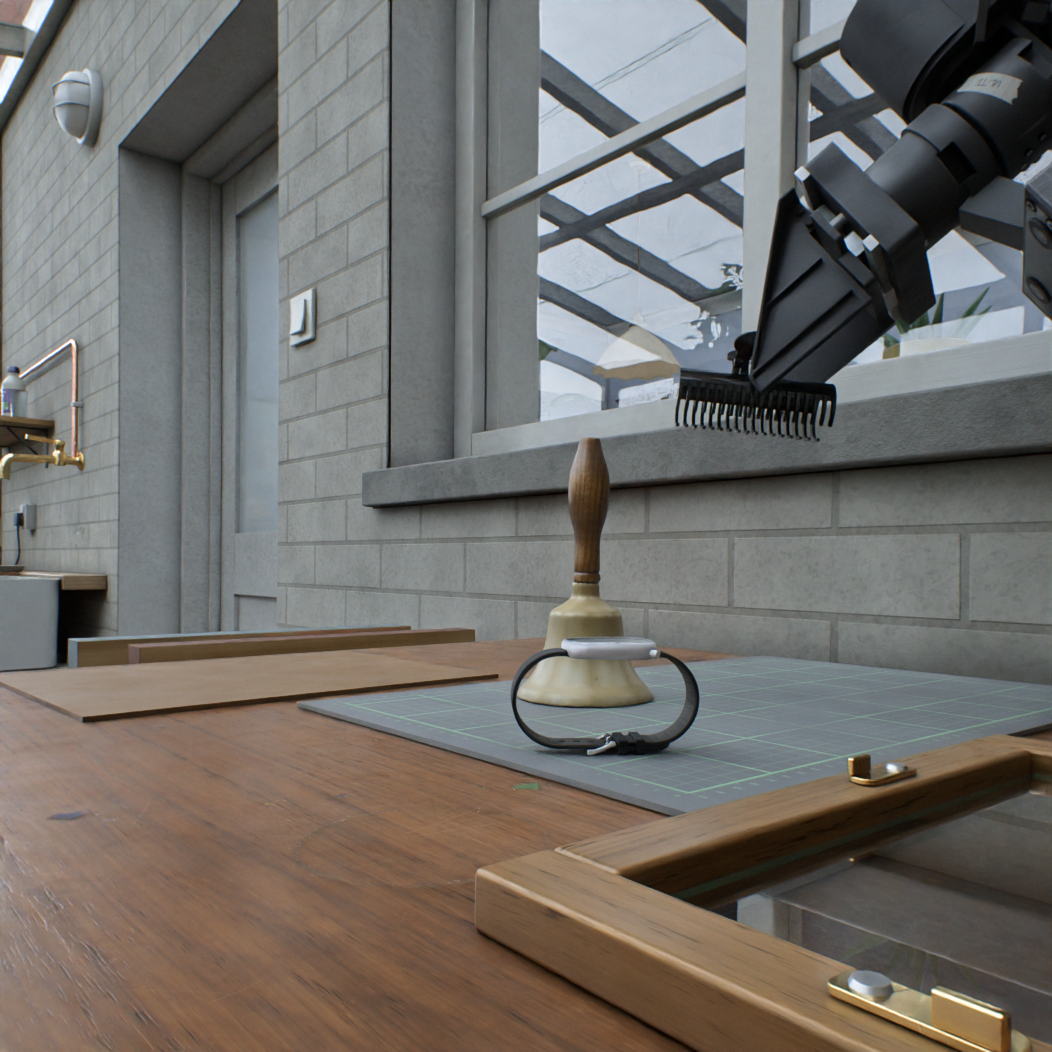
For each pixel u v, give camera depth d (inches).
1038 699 22.36
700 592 35.69
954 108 18.63
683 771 14.09
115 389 97.45
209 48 78.07
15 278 136.60
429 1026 6.60
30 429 119.96
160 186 99.40
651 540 37.72
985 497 27.38
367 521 56.07
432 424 56.56
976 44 18.35
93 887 9.36
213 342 101.41
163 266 99.57
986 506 27.35
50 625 95.95
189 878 9.61
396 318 54.86
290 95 64.64
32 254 127.88
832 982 5.90
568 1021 6.68
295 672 26.16
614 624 21.08
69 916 8.61
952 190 18.52
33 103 127.22
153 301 98.89
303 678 24.84
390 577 53.91
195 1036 6.47
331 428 59.80
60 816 11.87
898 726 18.32
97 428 102.73
